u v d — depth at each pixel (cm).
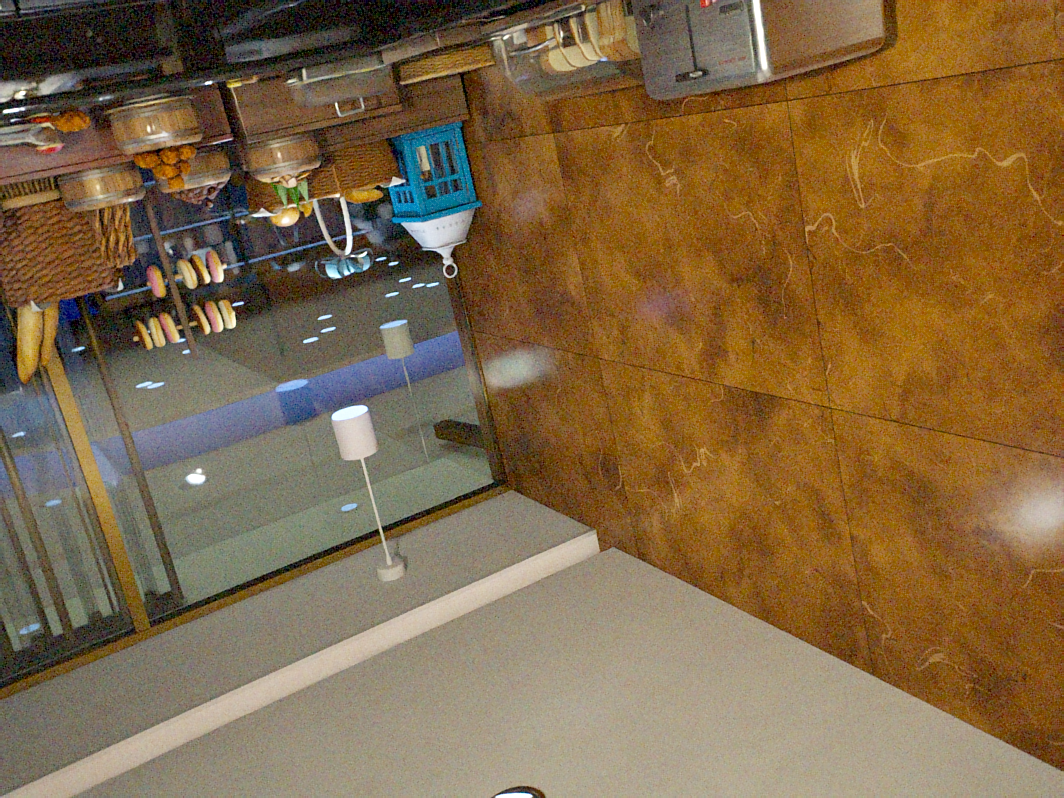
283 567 358.6
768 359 240.2
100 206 269.4
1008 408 189.0
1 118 228.6
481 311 365.7
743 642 267.2
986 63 173.0
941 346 197.2
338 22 260.2
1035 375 182.4
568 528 346.8
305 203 316.4
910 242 196.0
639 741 238.5
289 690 301.4
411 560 350.0
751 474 259.2
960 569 210.5
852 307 213.1
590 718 250.5
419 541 363.5
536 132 297.6
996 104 173.5
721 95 227.5
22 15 231.0
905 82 186.8
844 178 204.8
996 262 182.0
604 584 311.6
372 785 245.1
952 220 186.9
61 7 234.0
